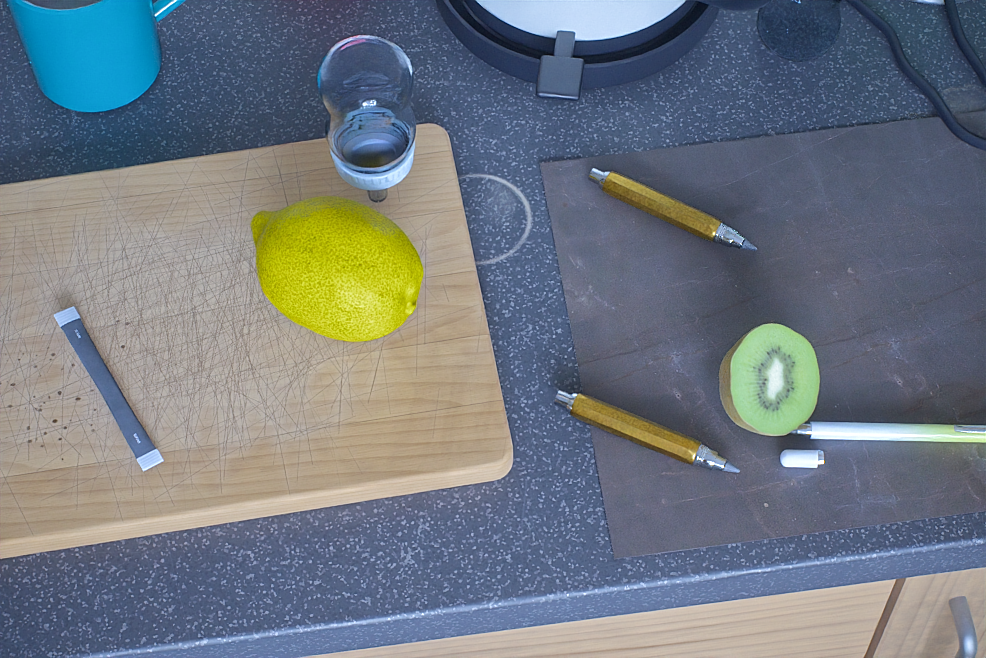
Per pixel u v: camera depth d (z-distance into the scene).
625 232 1.139
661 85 1.195
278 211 1.064
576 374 1.093
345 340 1.058
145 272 1.109
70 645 1.014
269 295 1.053
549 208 1.148
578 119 1.183
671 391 1.085
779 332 1.054
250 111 1.188
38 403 1.066
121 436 1.055
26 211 1.131
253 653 1.033
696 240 1.136
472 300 1.097
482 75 1.200
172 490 1.039
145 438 1.048
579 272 1.125
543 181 1.158
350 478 1.041
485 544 1.041
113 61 1.150
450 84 1.197
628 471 1.060
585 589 1.027
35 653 1.012
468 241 1.118
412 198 1.133
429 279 1.104
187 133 1.180
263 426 1.058
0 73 1.205
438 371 1.074
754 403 1.043
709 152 1.168
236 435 1.055
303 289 1.033
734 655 1.145
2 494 1.038
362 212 1.050
